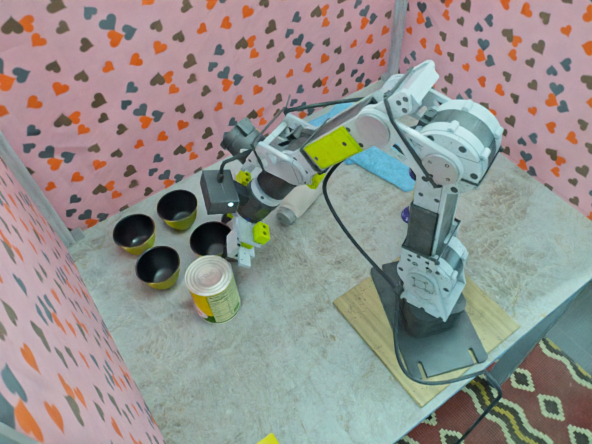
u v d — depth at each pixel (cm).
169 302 88.3
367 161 104.1
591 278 88.7
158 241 96.3
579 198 95.3
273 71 100.7
